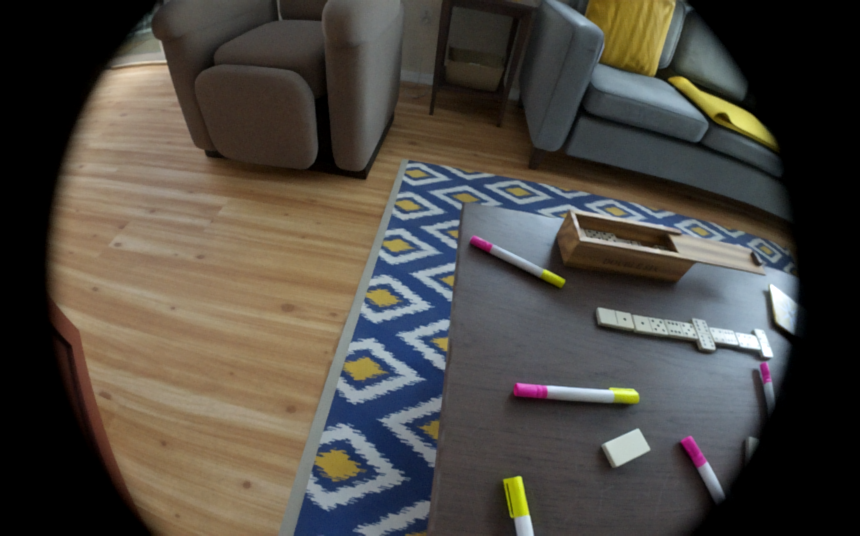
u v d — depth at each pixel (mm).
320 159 1292
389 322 891
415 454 685
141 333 785
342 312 902
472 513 262
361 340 847
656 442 313
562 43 1109
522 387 329
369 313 903
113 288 859
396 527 591
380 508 610
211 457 631
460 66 1611
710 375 371
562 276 455
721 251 464
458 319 390
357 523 588
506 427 314
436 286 991
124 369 717
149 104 1632
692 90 1265
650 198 1487
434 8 1752
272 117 1019
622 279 465
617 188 1503
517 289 431
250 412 703
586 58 1088
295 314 881
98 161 1254
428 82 2070
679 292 461
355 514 598
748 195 1355
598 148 1351
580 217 479
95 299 826
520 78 1791
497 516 262
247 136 1082
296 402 732
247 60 979
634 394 334
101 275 881
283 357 798
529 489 278
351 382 773
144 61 2115
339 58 929
